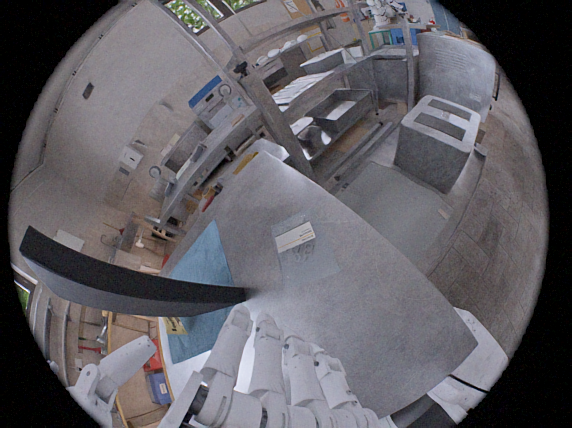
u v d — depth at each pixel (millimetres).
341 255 178
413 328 94
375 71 660
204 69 1304
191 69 1218
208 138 764
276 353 50
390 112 895
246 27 1020
